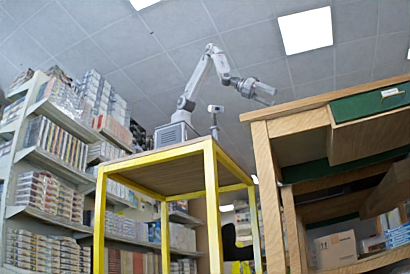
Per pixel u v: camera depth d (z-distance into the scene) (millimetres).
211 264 758
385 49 2869
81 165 1911
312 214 2773
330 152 1156
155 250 2801
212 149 941
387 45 2804
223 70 1221
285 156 1390
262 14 2508
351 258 1233
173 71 3172
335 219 3334
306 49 2932
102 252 958
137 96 3532
